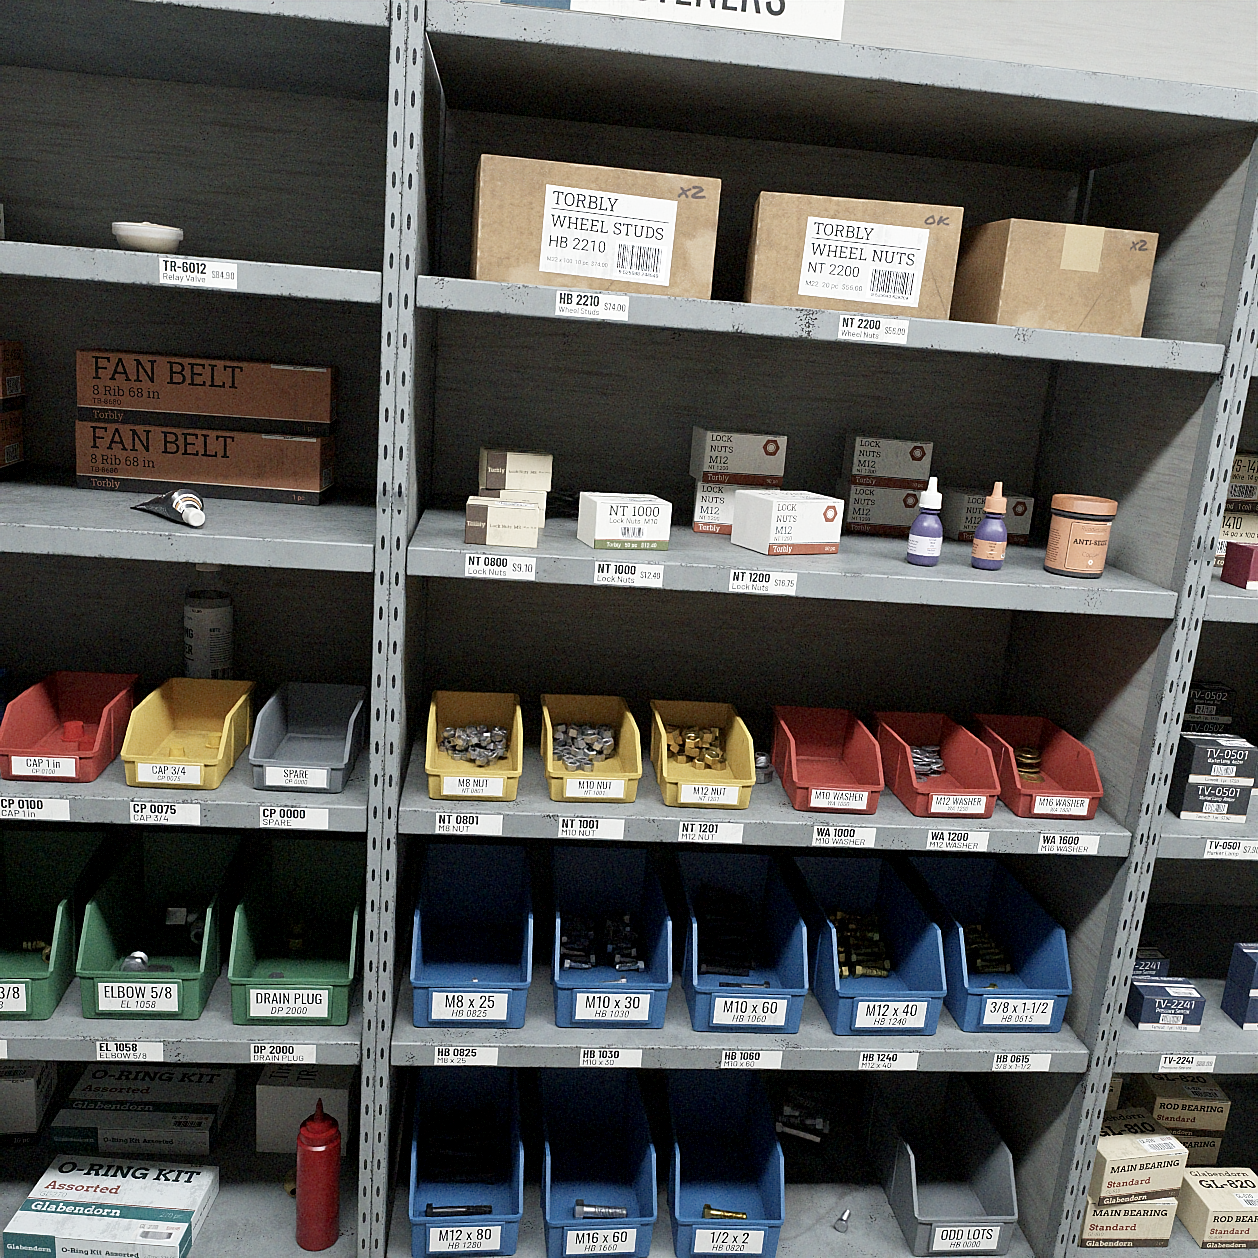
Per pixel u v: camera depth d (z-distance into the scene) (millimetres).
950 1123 1860
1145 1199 1664
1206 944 1856
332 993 1442
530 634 1781
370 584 1740
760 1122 1754
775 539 1413
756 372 1719
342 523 1401
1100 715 1575
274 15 1154
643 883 1745
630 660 1806
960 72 1227
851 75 1218
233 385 1478
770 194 1306
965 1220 1618
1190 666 1412
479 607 1764
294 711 1550
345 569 1291
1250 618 1409
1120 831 1469
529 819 1383
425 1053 1444
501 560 1305
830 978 1548
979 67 1228
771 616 1811
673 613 1795
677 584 1331
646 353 1697
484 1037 1463
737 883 1755
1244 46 1698
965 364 1745
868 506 1646
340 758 1491
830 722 1620
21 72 1532
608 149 1625
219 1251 1543
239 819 1349
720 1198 1709
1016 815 1494
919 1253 1629
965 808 1459
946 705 1875
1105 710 1562
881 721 1578
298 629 1746
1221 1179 1739
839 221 1310
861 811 1453
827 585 1349
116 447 1486
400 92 1176
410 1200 1550
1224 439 1348
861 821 1435
